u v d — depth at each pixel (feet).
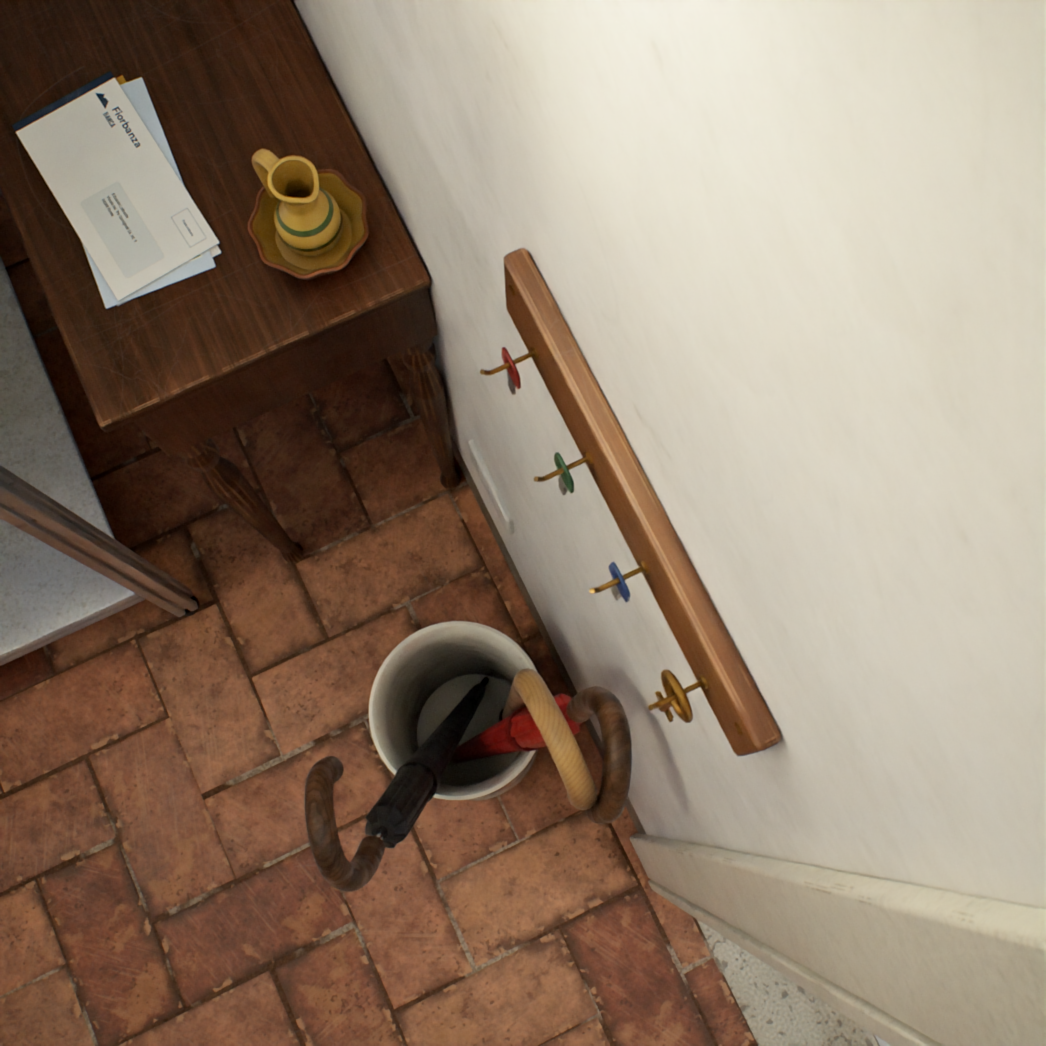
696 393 1.583
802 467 1.321
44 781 6.067
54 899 5.940
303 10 3.885
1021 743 1.094
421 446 6.464
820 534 1.364
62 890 5.949
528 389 2.946
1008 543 0.946
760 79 0.995
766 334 1.244
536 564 4.795
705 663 2.067
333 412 6.508
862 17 0.809
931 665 1.219
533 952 5.881
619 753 3.280
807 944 2.343
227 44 3.967
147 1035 5.797
